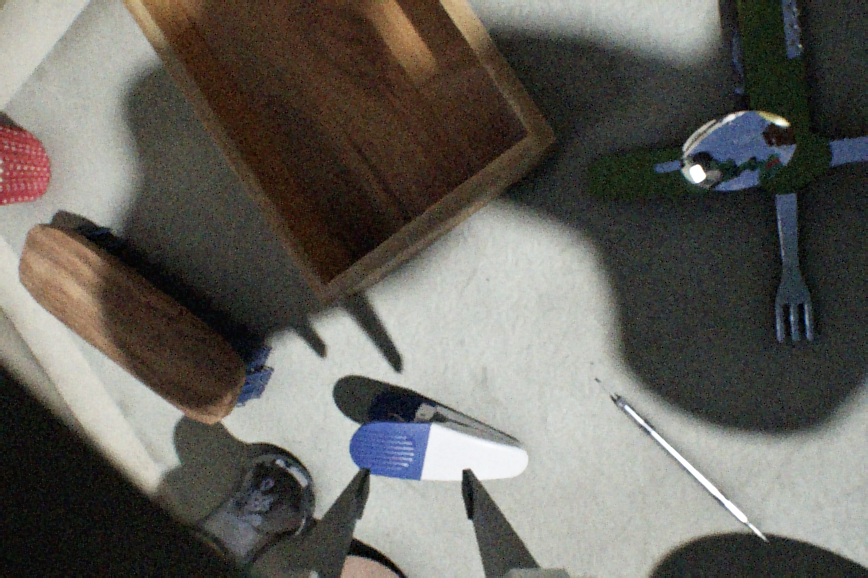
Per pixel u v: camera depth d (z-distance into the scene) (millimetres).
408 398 315
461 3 218
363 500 194
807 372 255
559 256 277
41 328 398
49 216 373
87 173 356
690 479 281
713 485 273
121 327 318
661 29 244
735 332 260
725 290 258
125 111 337
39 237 326
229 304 343
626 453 288
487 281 291
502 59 217
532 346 291
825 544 268
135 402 384
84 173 356
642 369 277
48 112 355
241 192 324
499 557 129
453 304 299
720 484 277
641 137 255
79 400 402
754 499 273
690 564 290
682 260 261
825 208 239
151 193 344
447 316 302
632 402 281
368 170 287
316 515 357
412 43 267
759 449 268
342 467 343
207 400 312
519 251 283
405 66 270
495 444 289
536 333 289
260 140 288
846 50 226
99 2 326
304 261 262
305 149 295
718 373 266
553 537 310
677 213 257
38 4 341
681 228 258
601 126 259
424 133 274
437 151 274
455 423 295
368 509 344
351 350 324
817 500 265
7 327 402
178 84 263
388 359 318
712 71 241
